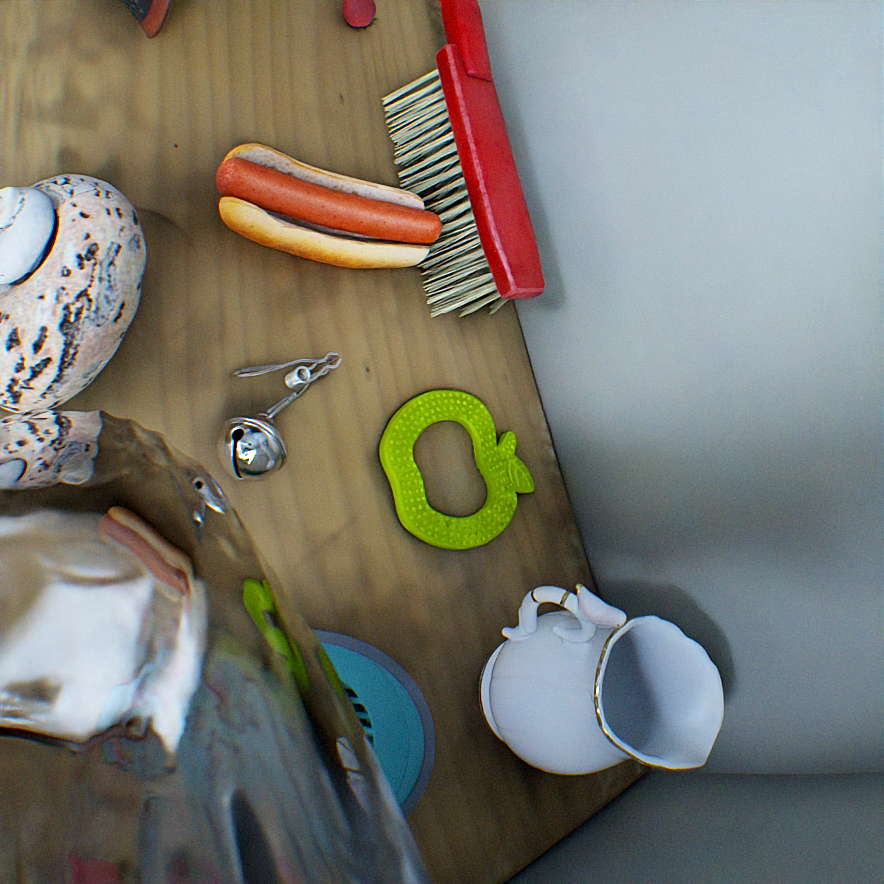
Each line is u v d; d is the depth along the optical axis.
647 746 0.317
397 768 0.273
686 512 0.405
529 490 0.418
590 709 0.295
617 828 0.353
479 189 0.402
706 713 0.328
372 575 0.328
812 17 0.356
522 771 0.345
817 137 0.357
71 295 0.214
